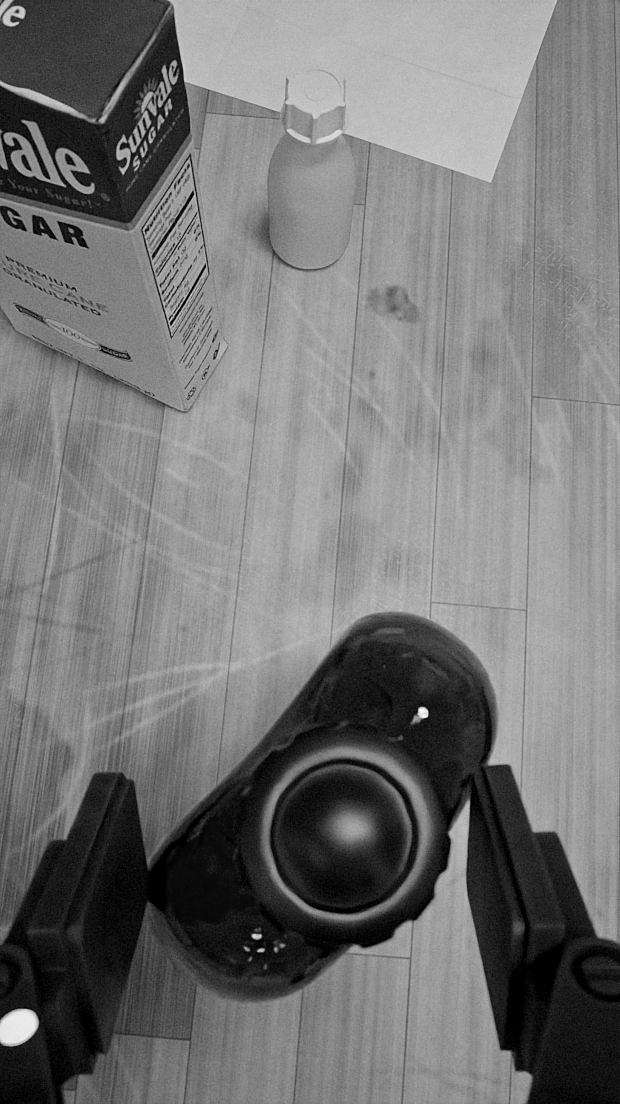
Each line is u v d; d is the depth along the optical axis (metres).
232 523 0.341
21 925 0.126
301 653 0.330
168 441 0.348
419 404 0.355
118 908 0.138
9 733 0.319
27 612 0.330
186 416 0.351
